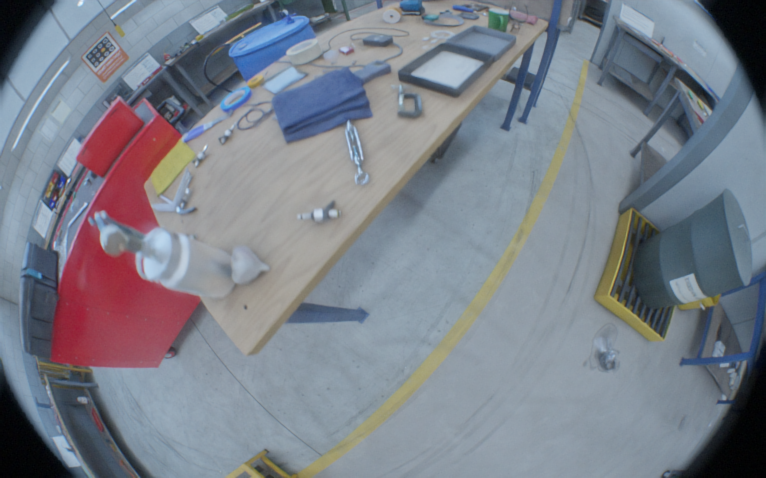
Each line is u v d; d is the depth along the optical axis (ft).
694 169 1.548
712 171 1.172
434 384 3.304
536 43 6.711
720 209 0.903
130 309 2.528
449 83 1.692
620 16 2.864
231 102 2.200
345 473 2.717
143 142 1.840
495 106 5.350
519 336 3.363
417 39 2.144
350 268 4.310
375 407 3.273
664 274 2.041
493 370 3.223
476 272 3.923
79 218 1.606
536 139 4.778
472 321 3.617
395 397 3.305
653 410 1.677
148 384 3.770
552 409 2.658
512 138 4.878
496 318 3.562
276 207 1.479
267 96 2.071
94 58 2.822
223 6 5.732
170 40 5.197
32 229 2.948
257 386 3.635
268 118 1.894
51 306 1.058
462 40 2.023
